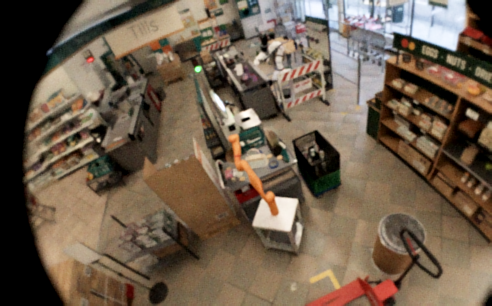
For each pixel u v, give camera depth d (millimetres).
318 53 5002
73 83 4592
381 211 2830
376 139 3694
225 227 3174
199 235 3021
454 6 8612
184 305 2531
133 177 4569
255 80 4400
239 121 3477
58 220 4178
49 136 4928
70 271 1960
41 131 4657
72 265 2010
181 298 2599
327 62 4749
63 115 4590
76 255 1793
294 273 2545
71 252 1749
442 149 2394
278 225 2286
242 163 2090
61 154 4940
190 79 7960
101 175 4157
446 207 2633
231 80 5140
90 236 3651
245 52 8695
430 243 2395
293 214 2337
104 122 5463
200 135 5091
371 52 6045
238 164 2113
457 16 7491
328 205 3075
